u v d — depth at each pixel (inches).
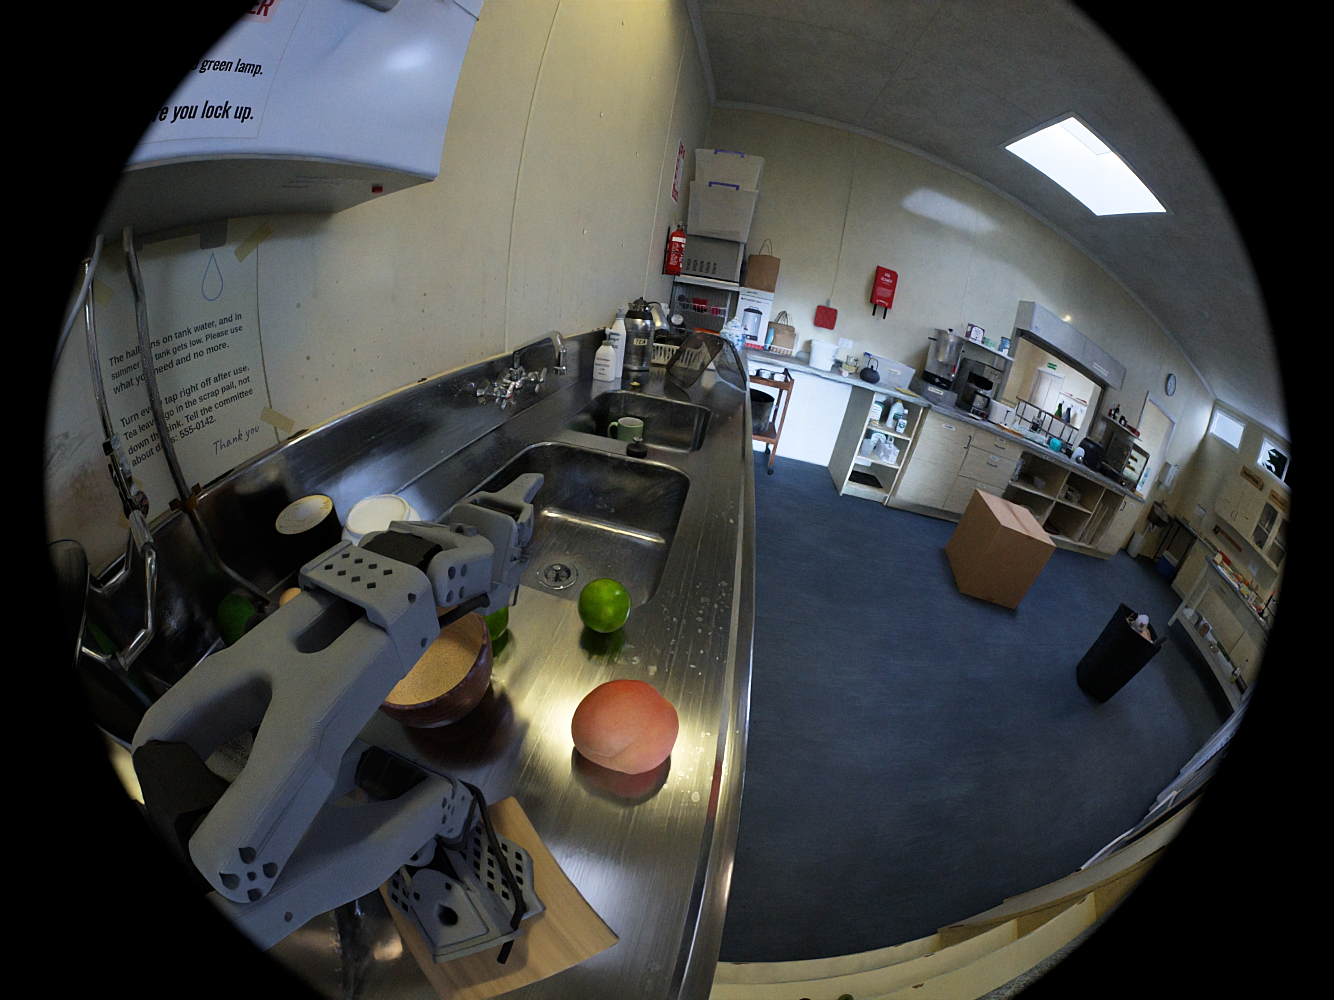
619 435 44.80
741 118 79.37
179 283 3.87
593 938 4.15
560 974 3.07
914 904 16.31
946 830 24.42
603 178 36.88
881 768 35.32
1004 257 77.14
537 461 30.09
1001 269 79.49
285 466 11.60
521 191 24.05
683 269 88.44
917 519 100.26
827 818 29.82
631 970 3.51
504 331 29.18
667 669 13.32
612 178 39.17
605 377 48.70
